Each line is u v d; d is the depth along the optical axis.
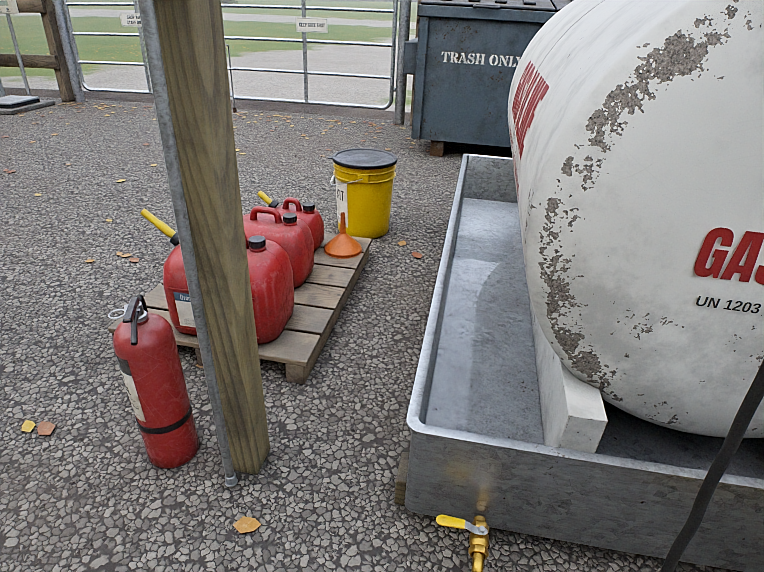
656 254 0.862
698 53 0.712
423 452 0.929
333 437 1.317
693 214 0.814
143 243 2.287
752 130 0.733
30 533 1.033
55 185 2.938
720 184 0.781
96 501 1.113
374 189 2.277
